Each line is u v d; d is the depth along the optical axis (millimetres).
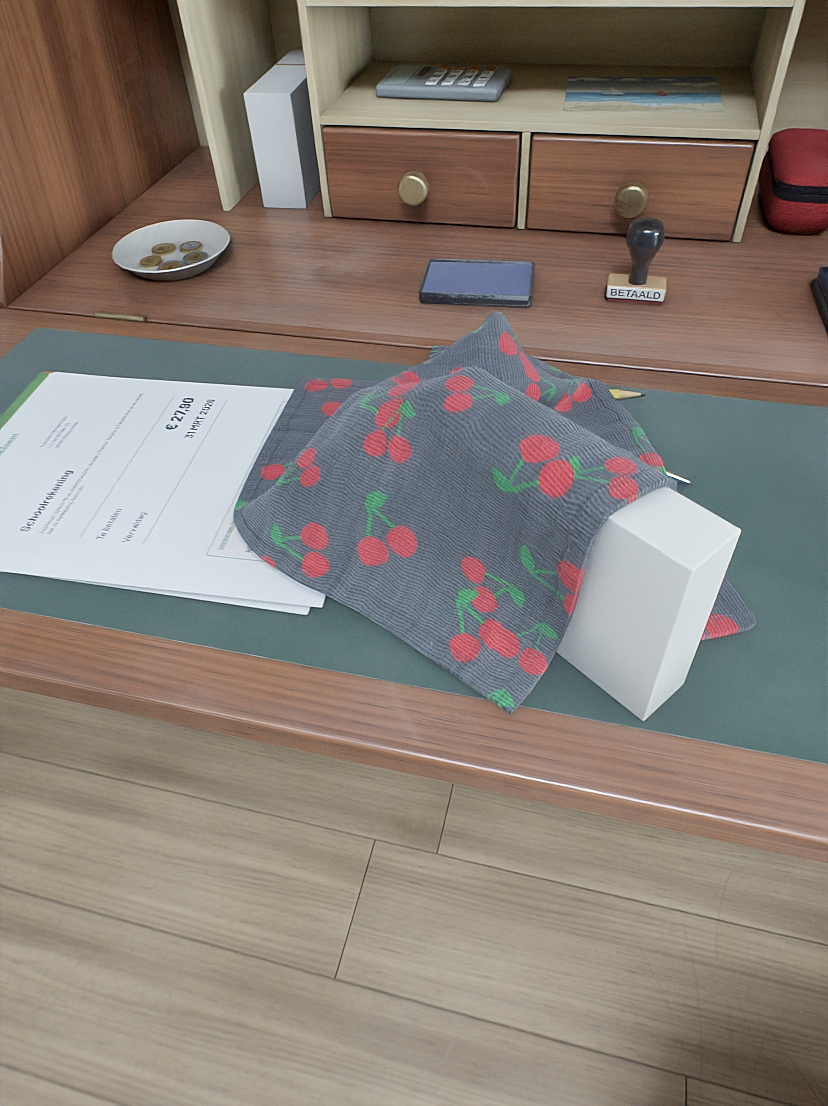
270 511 453
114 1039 961
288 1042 950
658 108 720
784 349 610
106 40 801
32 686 432
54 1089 927
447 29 841
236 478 524
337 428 439
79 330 683
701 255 726
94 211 822
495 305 676
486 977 990
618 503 322
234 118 831
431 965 1003
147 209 865
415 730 388
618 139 700
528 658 402
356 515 425
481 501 378
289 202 843
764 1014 947
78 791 1198
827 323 621
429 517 409
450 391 384
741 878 1060
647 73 799
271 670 418
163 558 474
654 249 630
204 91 766
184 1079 928
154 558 475
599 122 704
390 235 788
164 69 905
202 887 1086
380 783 1183
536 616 391
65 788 1203
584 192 738
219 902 1071
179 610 450
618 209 713
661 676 358
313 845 1121
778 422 545
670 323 645
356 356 632
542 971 991
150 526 495
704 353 611
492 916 1041
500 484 360
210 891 1082
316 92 740
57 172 760
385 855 1106
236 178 854
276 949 1025
